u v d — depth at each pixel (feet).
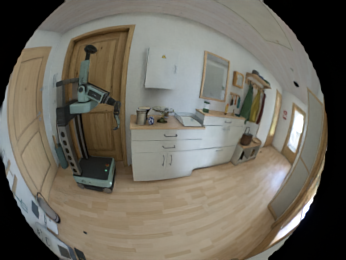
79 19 1.204
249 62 4.805
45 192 1.981
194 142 4.586
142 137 3.969
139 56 3.856
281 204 1.685
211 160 6.054
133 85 4.345
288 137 6.903
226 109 5.145
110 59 3.877
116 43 3.593
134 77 4.210
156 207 3.916
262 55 3.626
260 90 5.865
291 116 5.970
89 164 4.312
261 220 2.213
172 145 4.395
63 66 2.836
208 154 5.768
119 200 3.919
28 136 1.508
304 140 1.170
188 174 5.377
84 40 2.865
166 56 3.797
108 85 4.384
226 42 4.065
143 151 4.218
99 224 2.568
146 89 4.543
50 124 3.740
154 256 1.776
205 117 4.754
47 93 2.964
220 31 3.631
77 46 2.876
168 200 4.293
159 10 2.602
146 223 3.170
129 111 4.771
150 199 4.252
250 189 4.530
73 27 1.651
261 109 6.283
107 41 3.392
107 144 5.547
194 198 4.429
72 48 2.725
